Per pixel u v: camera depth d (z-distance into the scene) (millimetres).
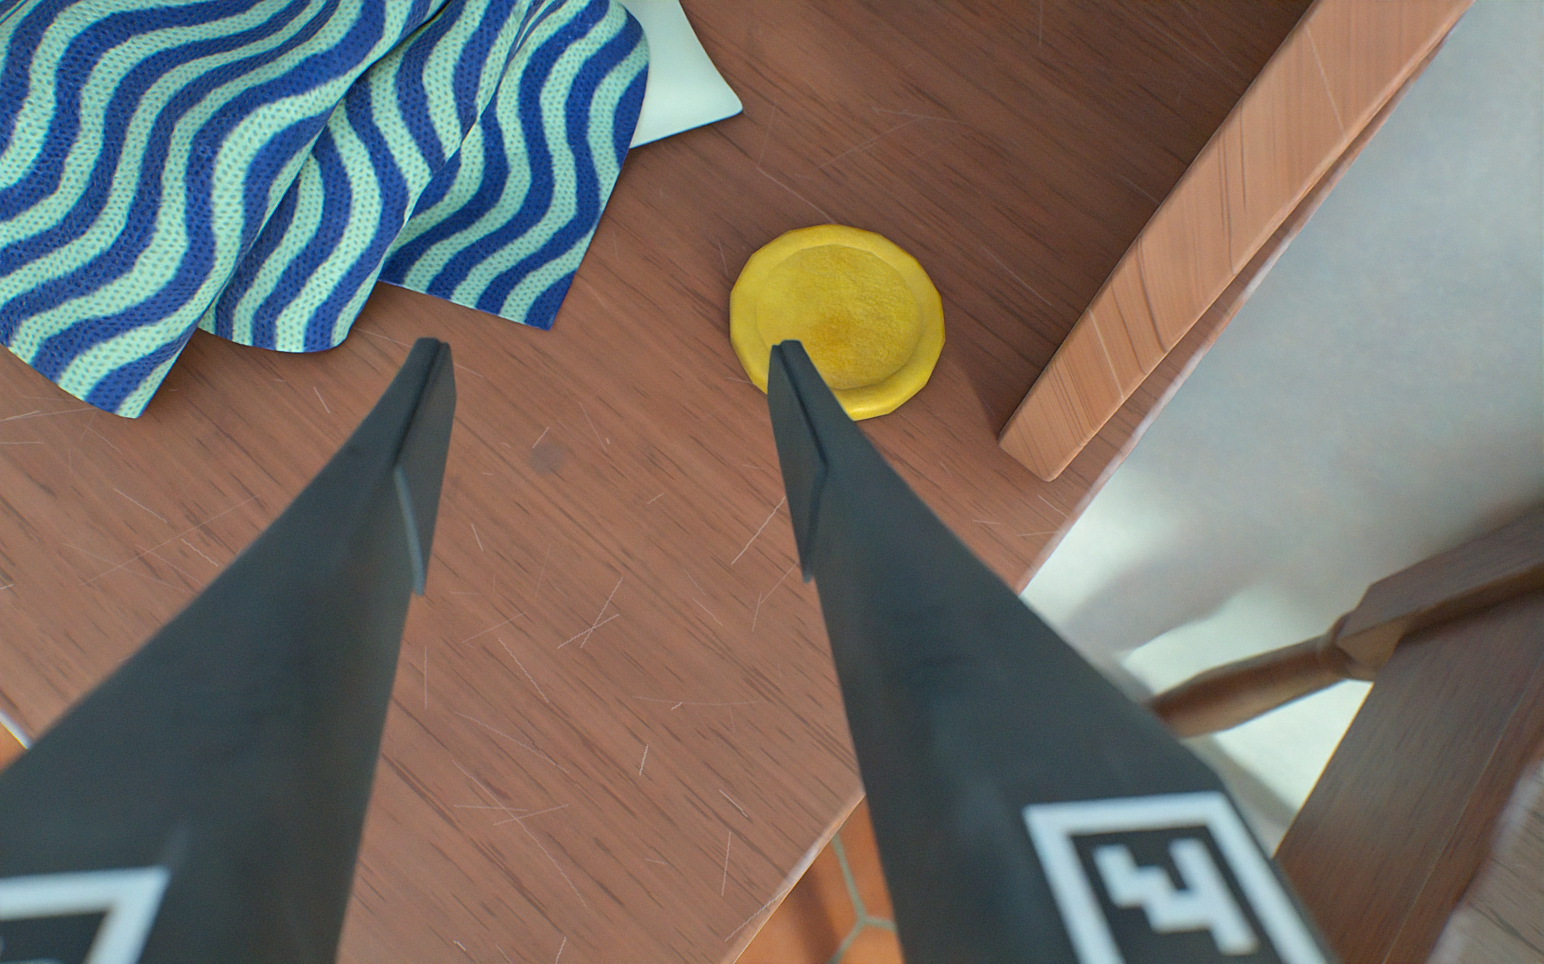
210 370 243
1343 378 489
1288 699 606
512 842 211
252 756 68
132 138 218
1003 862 66
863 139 287
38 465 231
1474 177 380
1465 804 317
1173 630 770
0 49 219
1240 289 280
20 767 64
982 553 245
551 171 267
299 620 80
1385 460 508
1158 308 184
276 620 79
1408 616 472
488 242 262
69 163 218
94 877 58
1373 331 458
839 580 105
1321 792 444
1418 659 453
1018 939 63
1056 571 828
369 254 236
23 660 215
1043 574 847
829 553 110
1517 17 335
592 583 233
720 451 248
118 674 73
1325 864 399
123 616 220
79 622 219
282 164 221
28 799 62
